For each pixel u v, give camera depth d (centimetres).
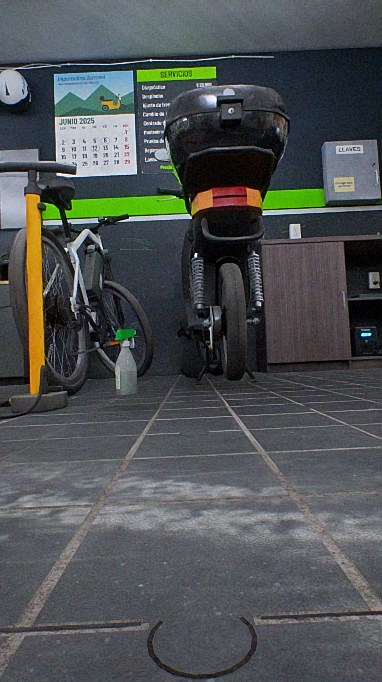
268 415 85.0
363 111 321.2
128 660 17.3
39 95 322.1
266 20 293.4
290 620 19.6
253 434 65.4
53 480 44.7
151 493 38.9
